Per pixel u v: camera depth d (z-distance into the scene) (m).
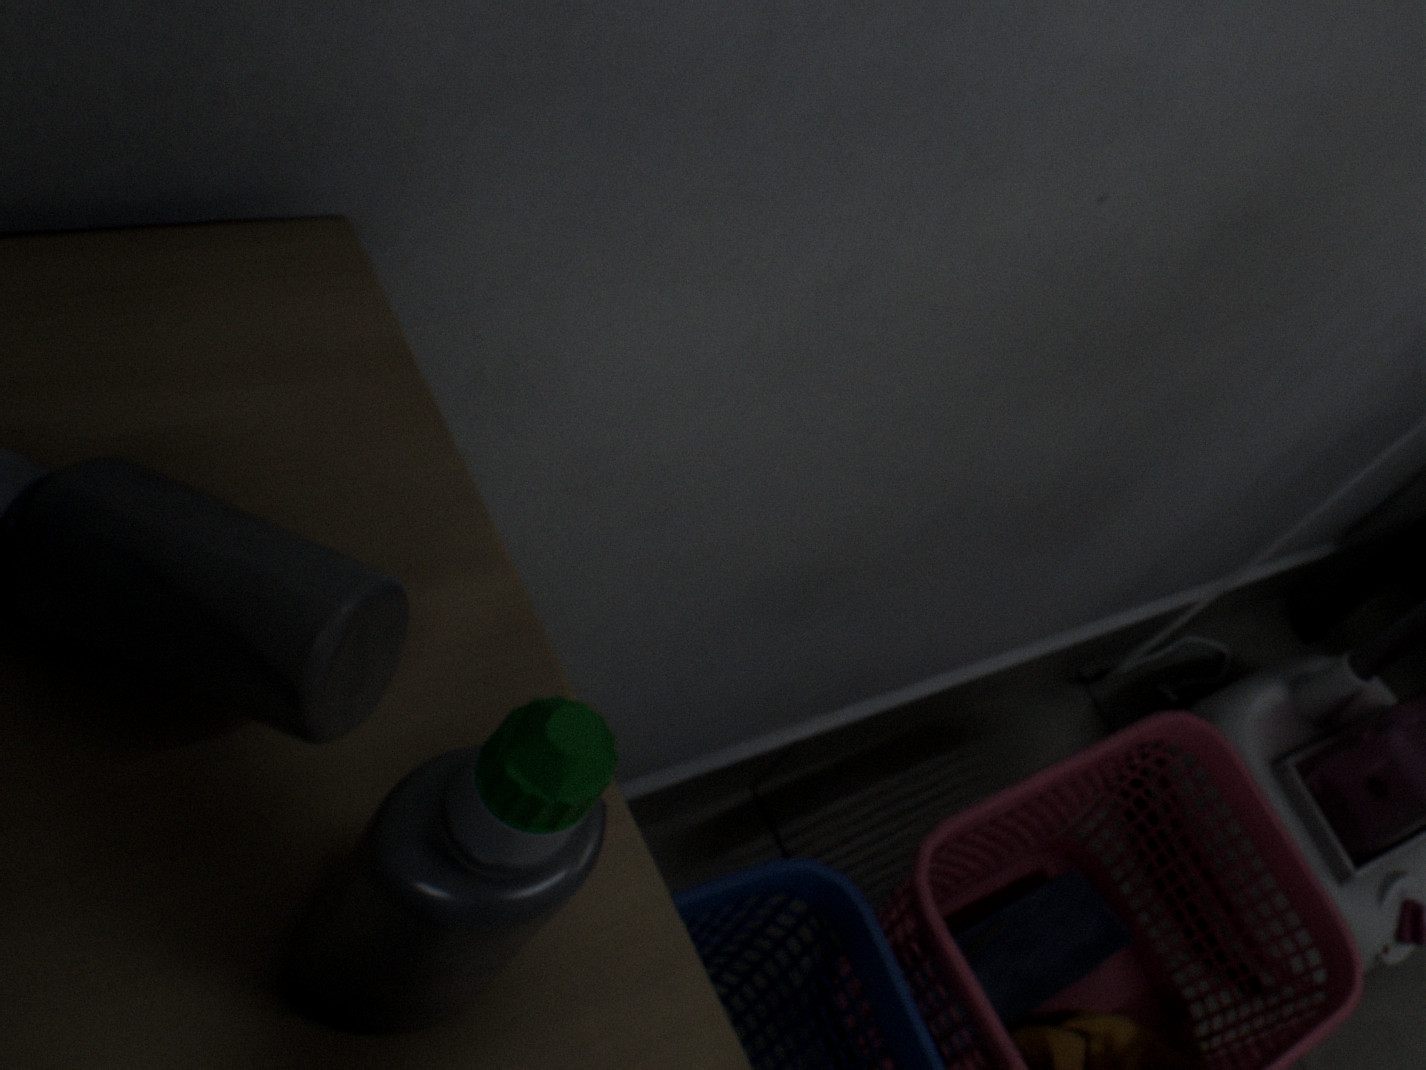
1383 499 1.936
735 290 0.751
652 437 0.832
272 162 0.530
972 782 1.644
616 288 0.698
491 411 0.730
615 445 0.819
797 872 1.226
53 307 0.473
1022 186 0.809
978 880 1.574
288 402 0.498
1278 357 1.258
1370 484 1.826
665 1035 0.459
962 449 1.075
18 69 0.450
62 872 0.399
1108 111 0.789
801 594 1.153
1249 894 1.549
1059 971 1.535
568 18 0.544
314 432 0.497
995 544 1.290
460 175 0.584
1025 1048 1.461
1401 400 1.574
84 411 0.462
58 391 0.461
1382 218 1.115
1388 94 0.944
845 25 0.625
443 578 0.495
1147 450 1.287
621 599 0.991
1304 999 1.731
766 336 0.804
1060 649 1.676
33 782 0.406
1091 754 1.441
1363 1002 1.774
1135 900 1.678
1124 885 1.681
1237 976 1.696
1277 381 1.310
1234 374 1.238
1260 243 1.038
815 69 0.639
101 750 0.419
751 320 0.782
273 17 0.481
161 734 0.428
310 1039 0.410
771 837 1.489
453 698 0.477
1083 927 1.560
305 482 0.487
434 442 0.518
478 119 0.564
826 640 1.274
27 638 0.423
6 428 0.448
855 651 1.340
